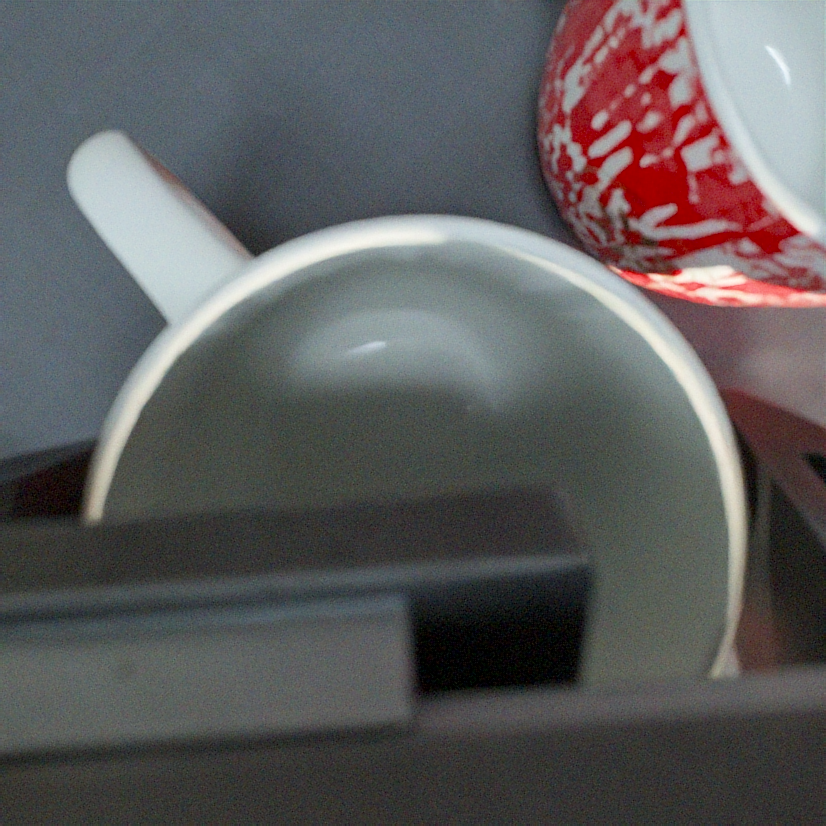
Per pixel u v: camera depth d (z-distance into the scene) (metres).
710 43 0.078
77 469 0.088
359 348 0.166
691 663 0.092
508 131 0.167
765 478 0.085
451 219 0.078
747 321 0.179
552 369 0.144
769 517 0.084
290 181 0.164
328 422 0.168
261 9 0.158
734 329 0.179
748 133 0.079
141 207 0.092
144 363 0.077
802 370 0.182
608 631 0.114
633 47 0.091
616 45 0.096
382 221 0.078
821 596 0.074
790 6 0.156
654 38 0.086
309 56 0.160
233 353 0.122
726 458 0.085
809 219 0.082
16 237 0.161
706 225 0.098
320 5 0.159
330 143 0.164
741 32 0.163
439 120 0.165
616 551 0.123
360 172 0.165
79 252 0.162
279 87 0.161
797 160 0.167
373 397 0.168
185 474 0.120
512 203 0.169
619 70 0.097
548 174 0.146
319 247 0.077
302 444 0.168
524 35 0.164
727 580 0.088
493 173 0.168
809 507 0.078
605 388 0.119
